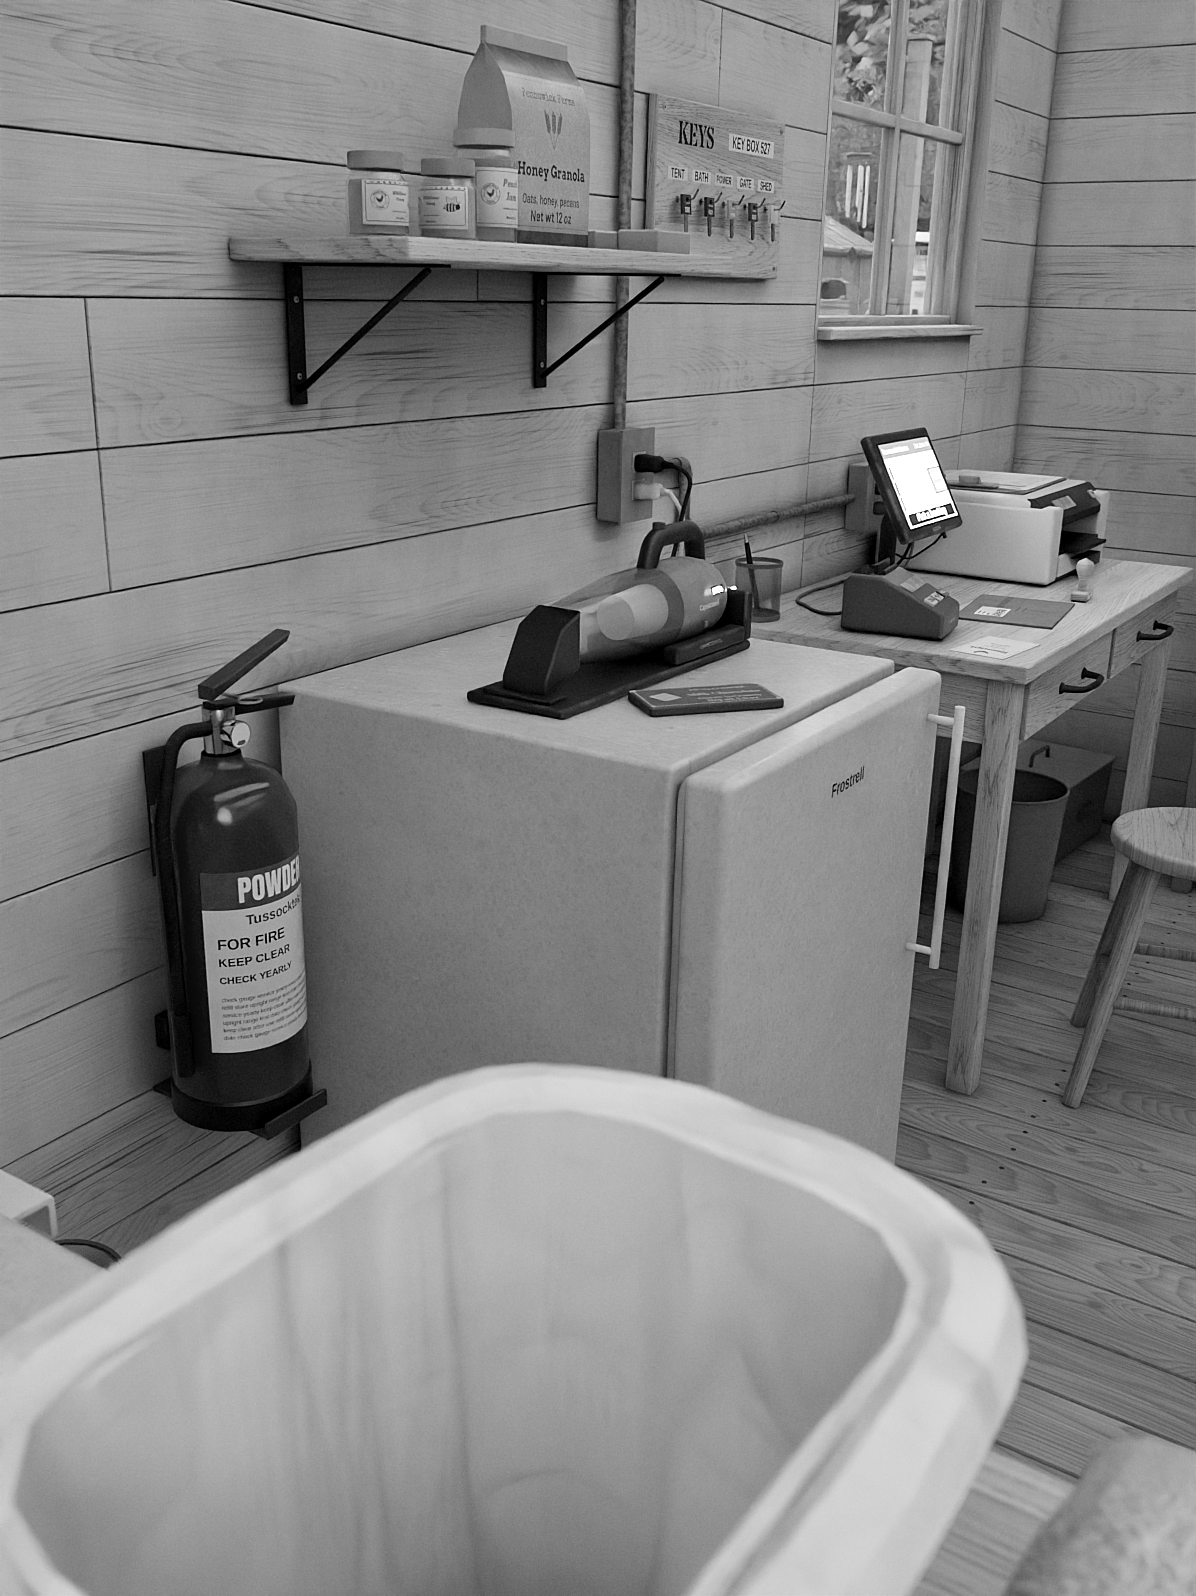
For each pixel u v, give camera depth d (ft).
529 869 5.001
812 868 5.144
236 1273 0.957
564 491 6.900
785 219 8.180
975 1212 7.151
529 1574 1.297
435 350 5.951
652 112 6.843
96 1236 5.338
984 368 11.259
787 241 8.248
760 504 8.585
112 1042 5.219
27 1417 0.829
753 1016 4.960
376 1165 1.074
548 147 5.560
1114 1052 8.701
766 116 7.795
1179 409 11.438
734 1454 1.172
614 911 4.846
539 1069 1.195
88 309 4.565
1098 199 11.369
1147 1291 6.605
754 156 7.637
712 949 4.670
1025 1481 1.536
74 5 4.328
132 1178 5.426
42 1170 5.065
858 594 7.927
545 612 5.267
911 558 9.068
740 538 8.458
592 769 4.745
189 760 5.269
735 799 4.524
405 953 5.438
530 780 4.899
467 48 5.769
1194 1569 0.849
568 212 5.751
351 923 5.556
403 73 5.503
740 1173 1.089
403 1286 1.115
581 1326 1.221
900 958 6.125
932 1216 1.010
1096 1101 8.166
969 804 10.331
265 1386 1.004
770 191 7.842
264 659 5.481
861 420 9.545
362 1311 1.077
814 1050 5.498
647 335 7.237
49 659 4.690
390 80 5.454
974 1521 1.484
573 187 5.742
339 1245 1.038
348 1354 1.074
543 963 5.076
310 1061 5.396
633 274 6.118
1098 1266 6.770
